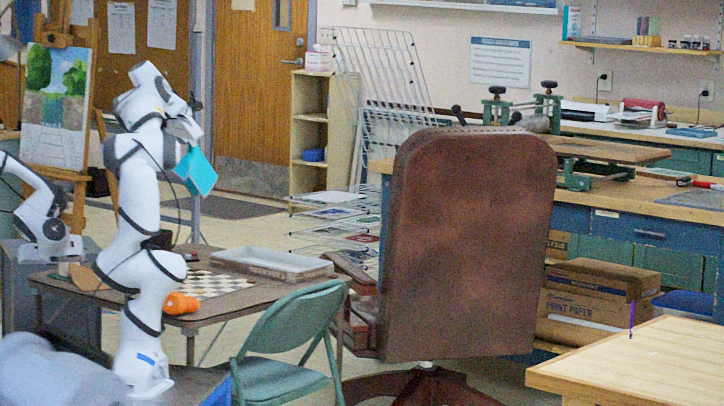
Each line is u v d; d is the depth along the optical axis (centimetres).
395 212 471.2
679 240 524.8
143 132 394.9
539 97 595.2
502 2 854.3
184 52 751.4
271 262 489.3
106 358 113.8
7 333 511.1
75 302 495.6
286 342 436.1
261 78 995.3
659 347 350.1
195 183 449.0
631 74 814.2
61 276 461.1
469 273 484.1
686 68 792.4
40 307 464.0
